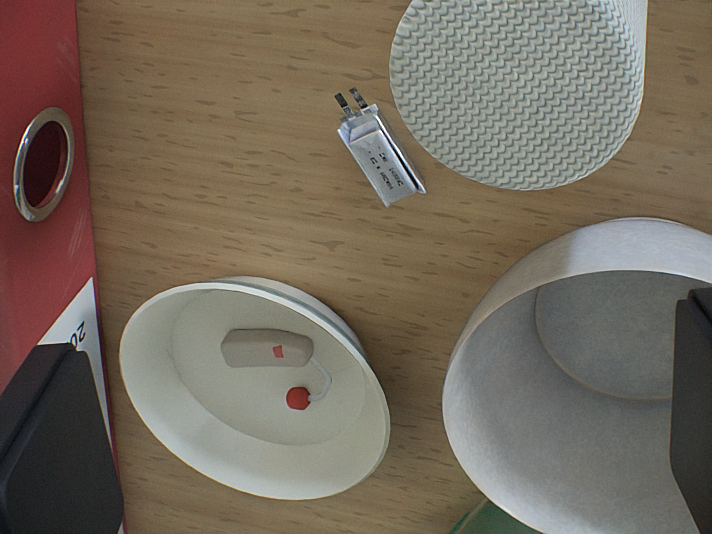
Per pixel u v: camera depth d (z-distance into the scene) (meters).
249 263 0.309
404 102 0.178
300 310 0.287
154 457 0.380
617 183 0.260
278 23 0.259
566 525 0.275
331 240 0.296
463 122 0.177
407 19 0.170
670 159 0.252
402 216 0.284
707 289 0.134
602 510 0.279
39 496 0.116
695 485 0.133
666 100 0.243
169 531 0.407
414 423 0.331
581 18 0.160
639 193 0.260
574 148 0.175
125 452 0.383
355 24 0.253
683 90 0.240
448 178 0.273
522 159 0.179
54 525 0.120
